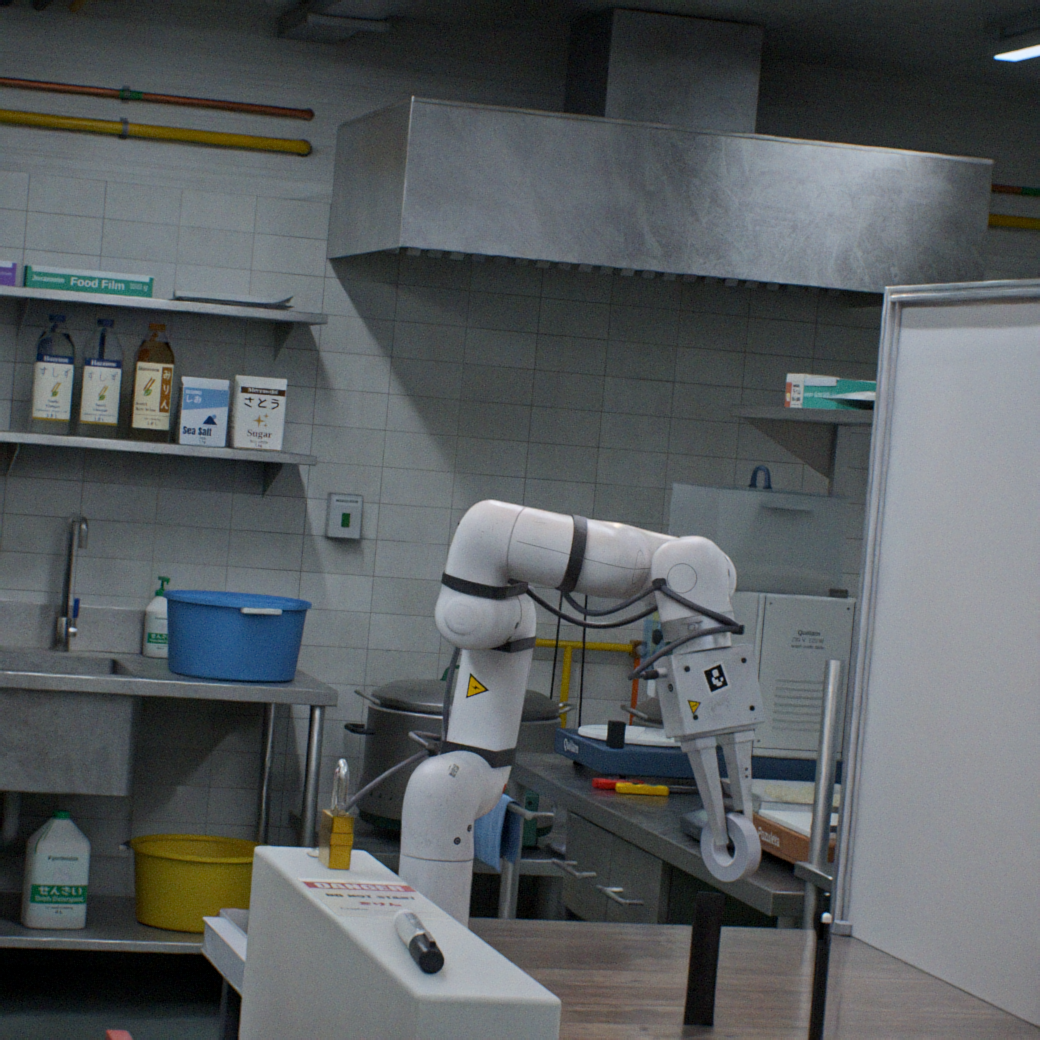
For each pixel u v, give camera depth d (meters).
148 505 7.986
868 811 4.123
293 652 7.507
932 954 3.889
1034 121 8.562
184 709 8.041
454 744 3.354
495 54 8.155
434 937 1.880
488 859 6.021
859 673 4.150
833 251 7.474
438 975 1.753
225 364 8.017
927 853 3.926
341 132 7.993
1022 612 3.706
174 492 8.002
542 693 8.290
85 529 7.576
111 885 8.019
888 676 4.090
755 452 8.407
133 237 7.936
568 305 8.246
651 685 6.234
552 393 8.249
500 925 3.998
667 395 8.332
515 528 3.220
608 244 7.327
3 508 7.891
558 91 8.205
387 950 1.821
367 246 7.561
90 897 7.928
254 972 2.171
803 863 4.635
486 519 3.231
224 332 8.011
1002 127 8.538
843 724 5.993
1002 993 3.685
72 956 7.997
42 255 7.879
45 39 7.850
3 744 7.272
